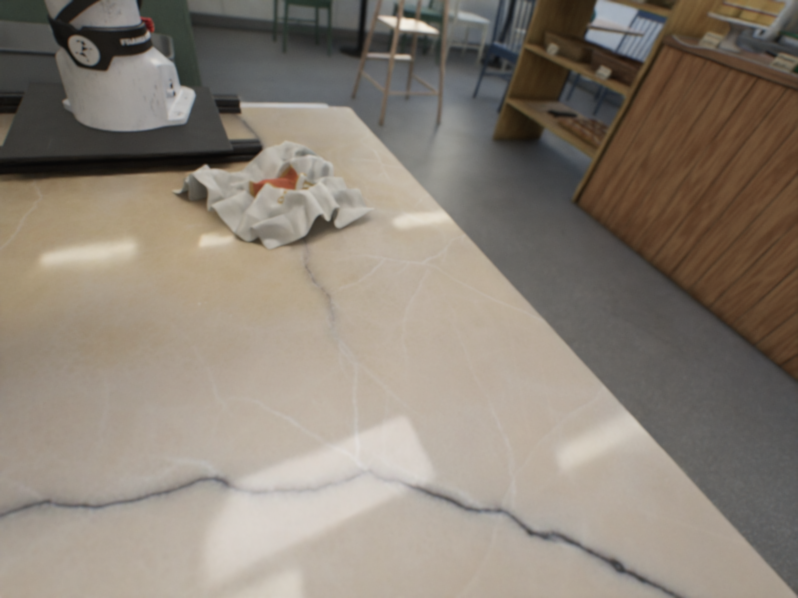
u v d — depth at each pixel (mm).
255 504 306
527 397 424
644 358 1499
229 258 503
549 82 2782
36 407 330
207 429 341
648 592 308
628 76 2029
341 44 4249
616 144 2072
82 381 353
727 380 1489
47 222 494
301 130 823
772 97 1480
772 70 1460
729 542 348
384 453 353
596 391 447
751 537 1063
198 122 688
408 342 452
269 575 275
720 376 1499
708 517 361
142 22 592
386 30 4533
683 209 1827
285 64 3398
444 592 286
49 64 1131
